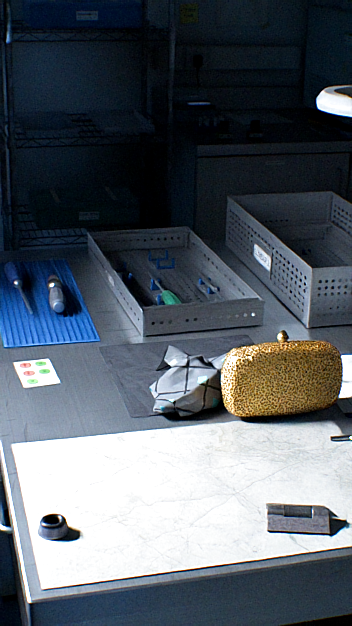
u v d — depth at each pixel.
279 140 3.421
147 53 3.793
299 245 2.223
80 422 1.444
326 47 3.766
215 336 1.761
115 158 3.980
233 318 1.787
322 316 1.802
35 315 1.829
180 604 1.110
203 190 3.401
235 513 1.225
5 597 2.465
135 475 1.305
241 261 2.161
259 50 3.916
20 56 3.736
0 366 1.621
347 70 3.597
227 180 3.409
